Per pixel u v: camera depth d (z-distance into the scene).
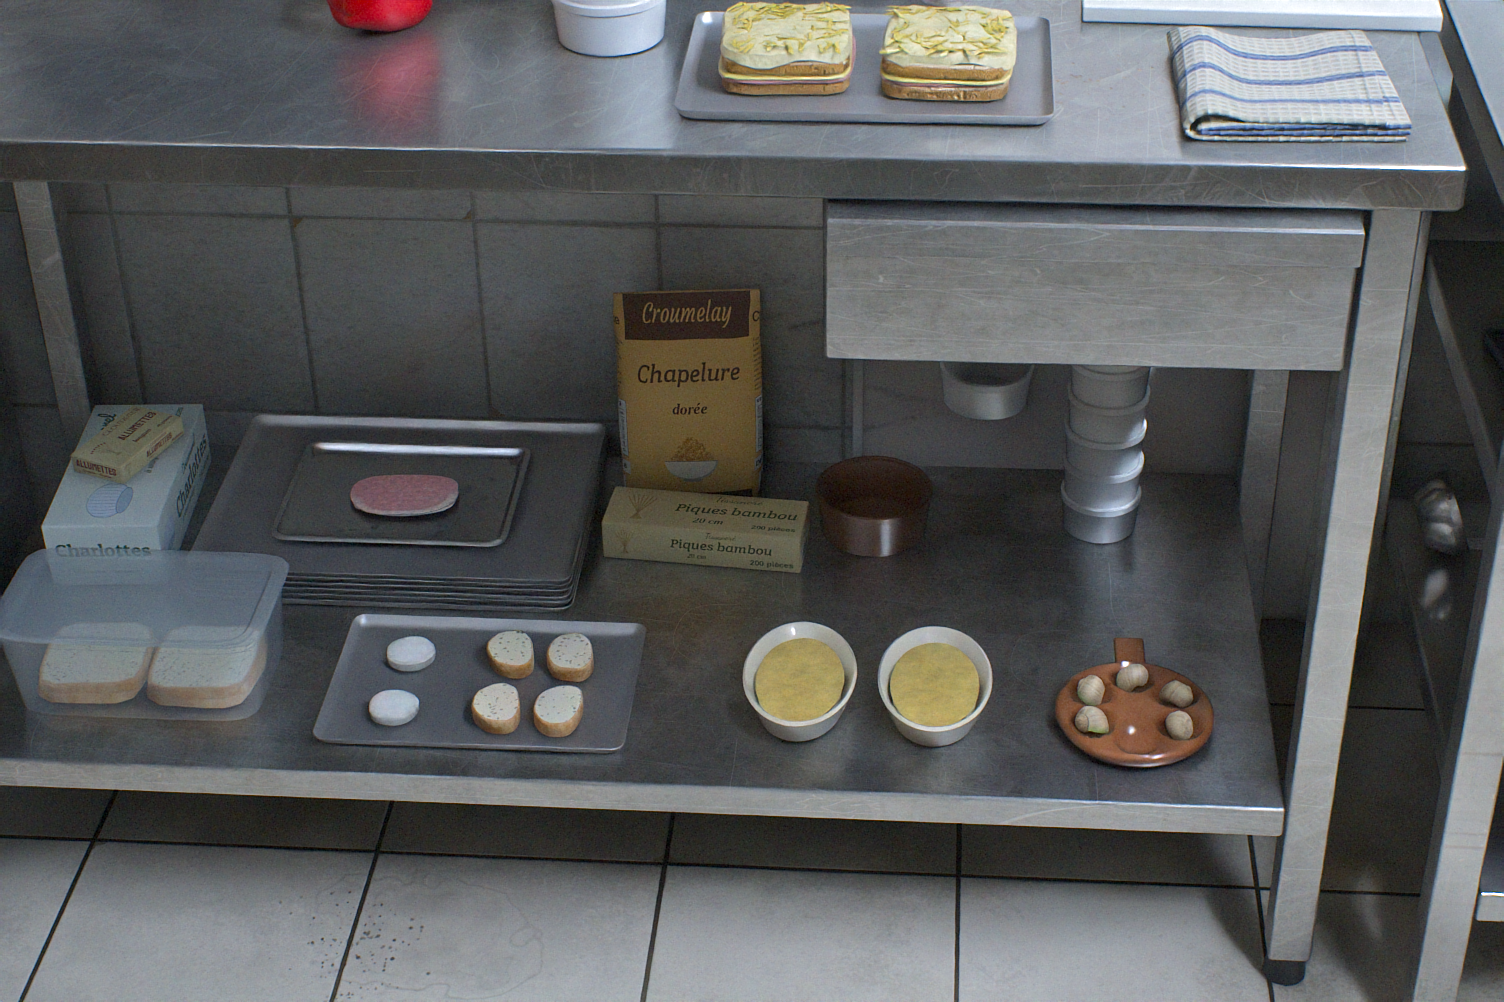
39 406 2.815
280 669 2.434
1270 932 2.326
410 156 1.907
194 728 2.358
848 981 2.368
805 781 2.278
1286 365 1.958
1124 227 1.865
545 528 2.569
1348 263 1.866
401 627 2.485
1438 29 2.051
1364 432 2.006
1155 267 1.919
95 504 2.551
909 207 1.899
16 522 2.795
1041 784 2.269
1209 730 2.300
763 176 1.893
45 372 2.789
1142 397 2.509
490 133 1.920
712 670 2.421
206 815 2.586
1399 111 1.893
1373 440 2.010
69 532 2.522
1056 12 2.103
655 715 2.363
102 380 2.789
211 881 2.501
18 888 2.497
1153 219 1.875
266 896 2.481
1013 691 2.385
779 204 2.597
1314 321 1.934
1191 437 2.716
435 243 2.656
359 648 2.458
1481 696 2.046
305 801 2.603
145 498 2.559
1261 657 2.427
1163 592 2.517
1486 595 1.993
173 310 2.729
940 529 2.619
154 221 2.668
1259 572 2.725
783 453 2.771
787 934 2.423
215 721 2.367
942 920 2.436
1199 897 2.457
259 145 1.915
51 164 1.936
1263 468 2.649
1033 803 2.253
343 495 2.620
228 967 2.398
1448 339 2.372
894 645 2.393
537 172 1.906
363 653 2.451
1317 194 1.864
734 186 1.900
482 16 2.117
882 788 2.268
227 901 2.476
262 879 2.502
